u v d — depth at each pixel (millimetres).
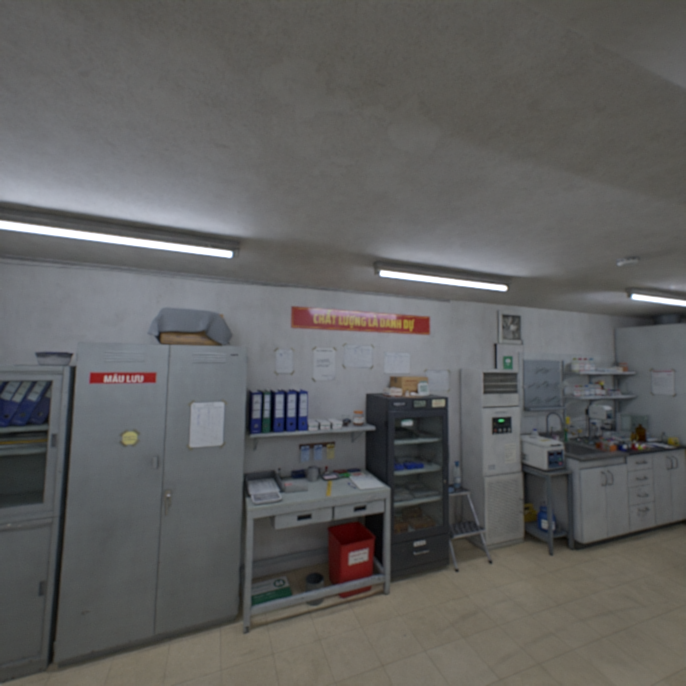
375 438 2968
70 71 818
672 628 2341
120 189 1371
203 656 2037
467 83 827
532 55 753
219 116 950
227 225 1711
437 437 3042
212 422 2279
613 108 905
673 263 2245
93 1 659
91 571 2005
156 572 2123
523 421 3895
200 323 2327
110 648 2055
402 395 3020
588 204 1437
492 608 2467
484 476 3368
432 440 2980
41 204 1525
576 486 3272
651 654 2127
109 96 890
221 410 2303
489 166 1168
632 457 3522
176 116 955
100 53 768
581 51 744
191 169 1216
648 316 4613
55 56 779
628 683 1931
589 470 3279
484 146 1062
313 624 2285
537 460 3320
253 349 2839
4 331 2263
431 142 1045
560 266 2336
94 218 1662
